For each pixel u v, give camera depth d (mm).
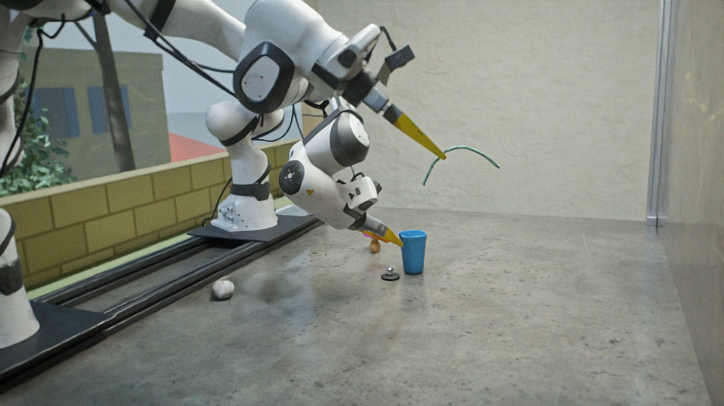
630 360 943
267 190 1735
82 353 1049
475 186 2470
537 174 2353
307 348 1035
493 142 2400
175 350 1047
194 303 1274
